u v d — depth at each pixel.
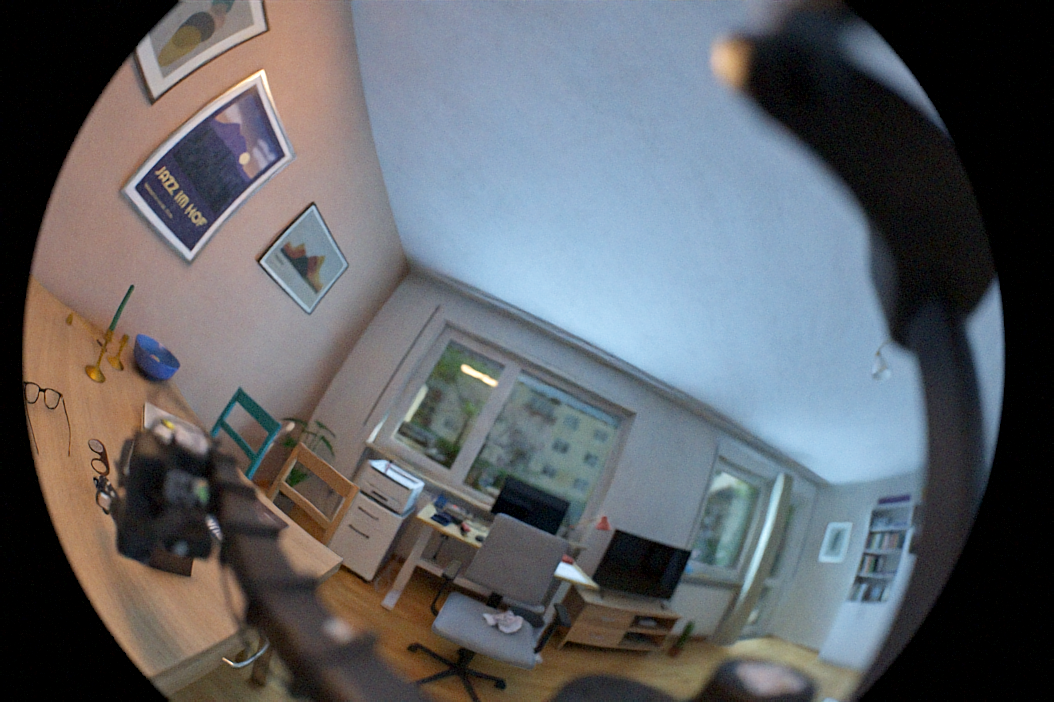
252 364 1.263
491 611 1.071
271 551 0.122
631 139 0.849
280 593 0.091
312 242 1.337
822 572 1.500
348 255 1.722
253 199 0.830
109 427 0.174
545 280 1.925
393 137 1.257
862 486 1.598
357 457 2.037
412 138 1.233
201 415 0.941
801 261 0.818
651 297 1.577
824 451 1.772
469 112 0.999
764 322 1.225
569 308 2.087
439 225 1.867
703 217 0.978
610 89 0.698
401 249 2.324
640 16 0.391
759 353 1.430
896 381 0.712
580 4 0.421
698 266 1.211
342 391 2.200
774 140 0.524
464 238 1.890
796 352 1.221
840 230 0.574
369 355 2.341
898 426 0.838
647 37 0.455
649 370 2.301
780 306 1.077
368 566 1.361
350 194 1.422
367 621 0.981
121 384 0.290
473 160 1.259
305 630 0.077
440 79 0.861
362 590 1.246
